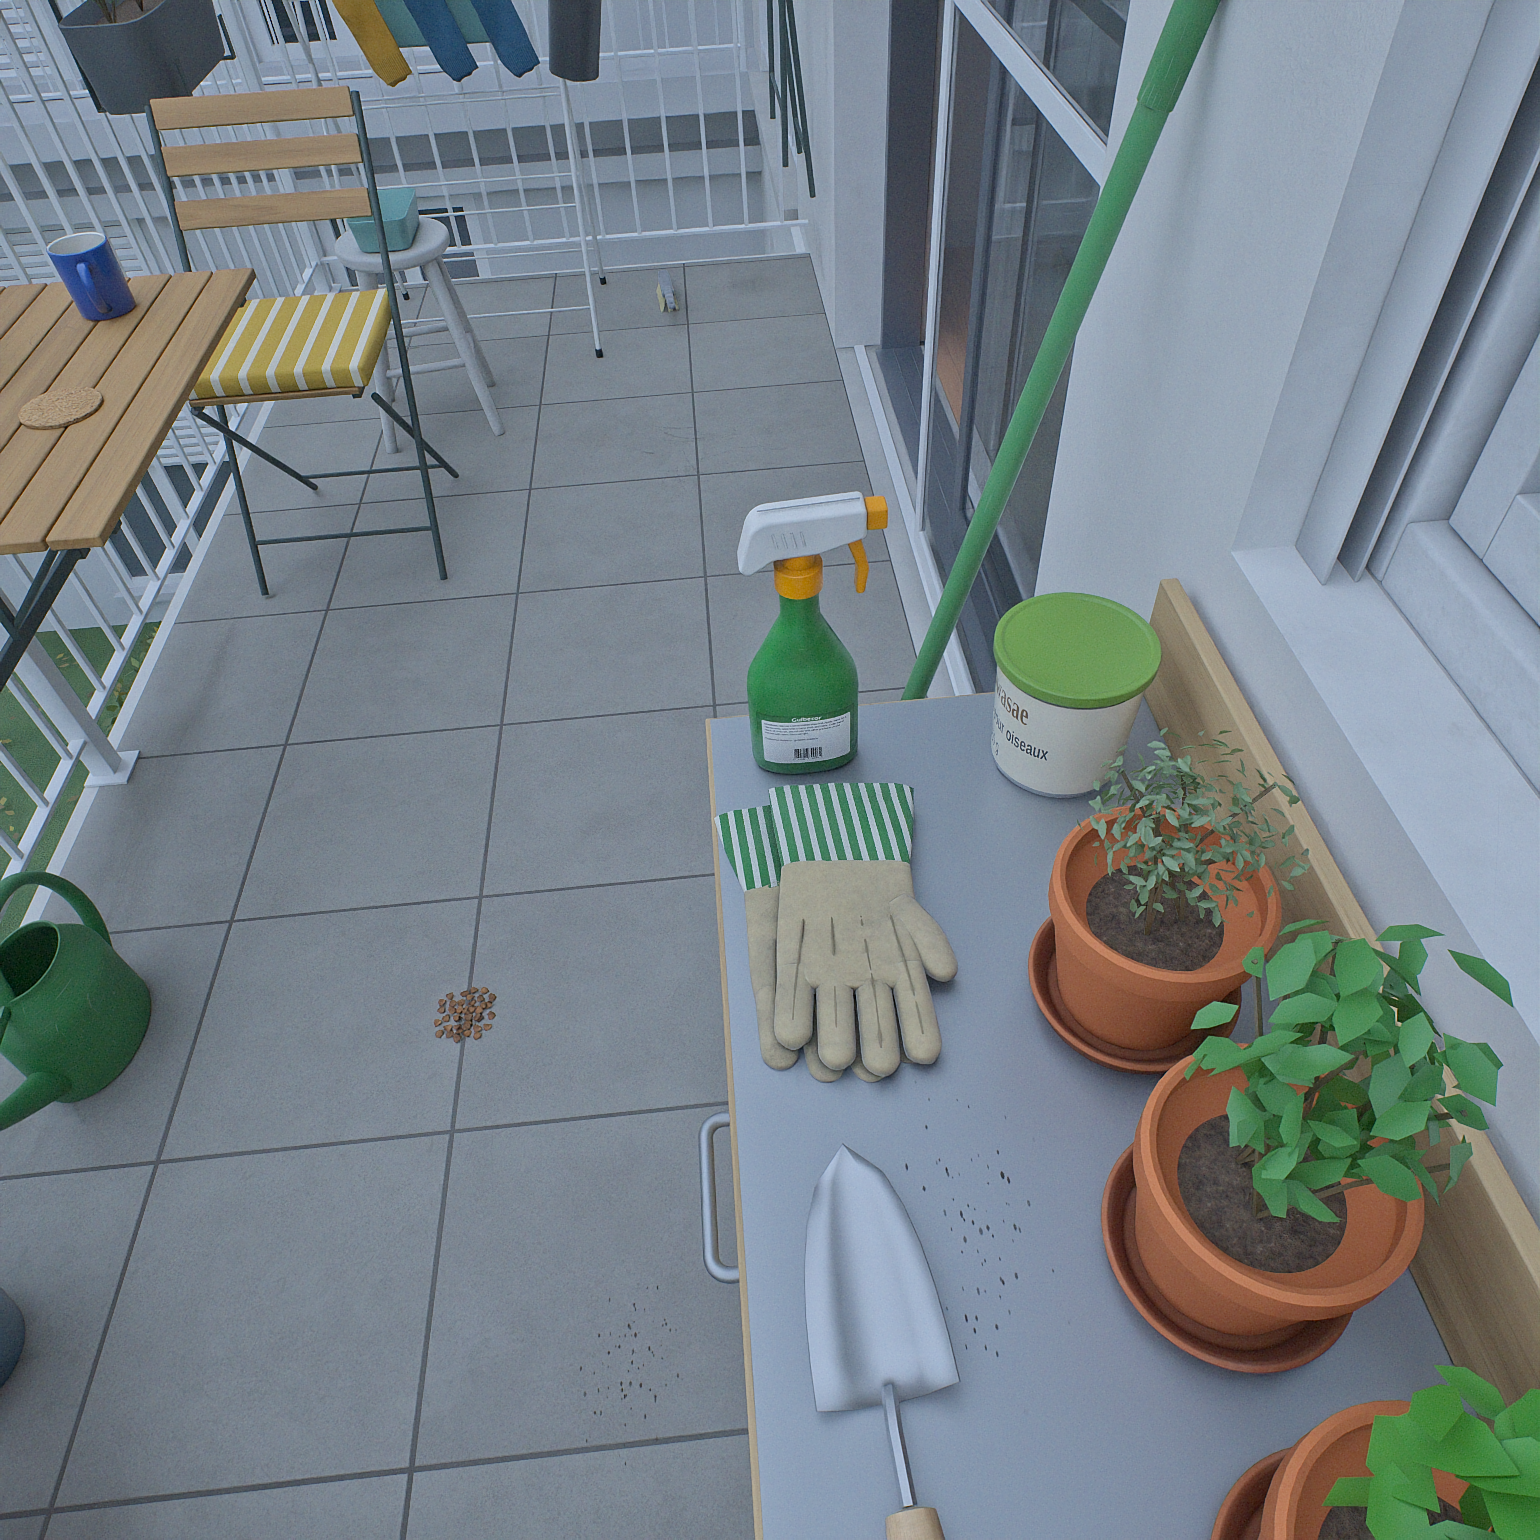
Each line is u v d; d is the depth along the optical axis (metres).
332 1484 1.220
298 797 1.936
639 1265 1.368
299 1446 1.247
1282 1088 0.443
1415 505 0.683
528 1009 1.624
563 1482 1.213
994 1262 0.589
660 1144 1.474
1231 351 0.732
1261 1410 0.536
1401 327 0.622
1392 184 0.588
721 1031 1.587
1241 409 0.726
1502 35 0.525
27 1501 1.221
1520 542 0.620
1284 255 0.654
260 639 2.242
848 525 0.689
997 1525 0.509
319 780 1.963
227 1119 1.524
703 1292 1.343
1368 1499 0.365
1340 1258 0.501
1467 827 0.588
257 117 2.032
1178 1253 0.493
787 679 0.768
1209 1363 0.551
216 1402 1.281
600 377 2.945
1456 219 0.568
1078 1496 0.515
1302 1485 0.420
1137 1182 0.518
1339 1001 0.391
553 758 1.977
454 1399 1.274
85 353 1.513
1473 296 0.593
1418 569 0.682
